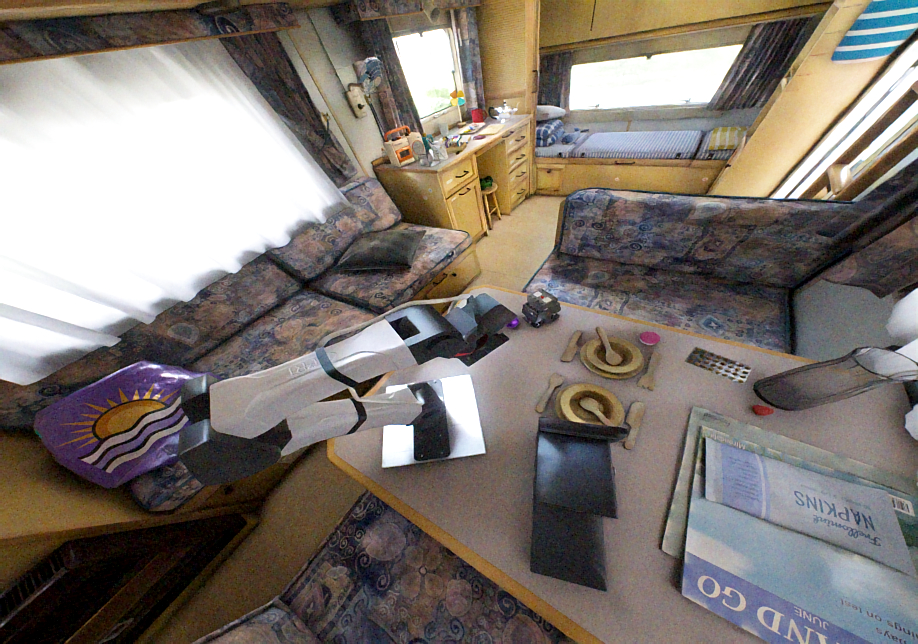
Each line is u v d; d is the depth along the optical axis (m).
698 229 0.935
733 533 0.404
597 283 1.148
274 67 1.040
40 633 0.609
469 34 1.715
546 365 0.651
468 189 1.759
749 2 1.539
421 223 1.918
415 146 1.561
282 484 1.148
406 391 0.470
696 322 0.952
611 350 0.622
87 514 0.700
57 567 0.613
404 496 0.505
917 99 0.760
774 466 0.441
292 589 0.618
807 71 1.208
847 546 0.374
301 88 1.155
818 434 0.480
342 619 0.570
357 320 1.174
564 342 0.689
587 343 0.664
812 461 0.451
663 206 0.934
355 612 0.575
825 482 0.420
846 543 0.374
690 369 0.594
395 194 1.771
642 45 1.941
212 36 0.837
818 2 1.451
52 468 0.781
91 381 0.908
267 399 0.247
